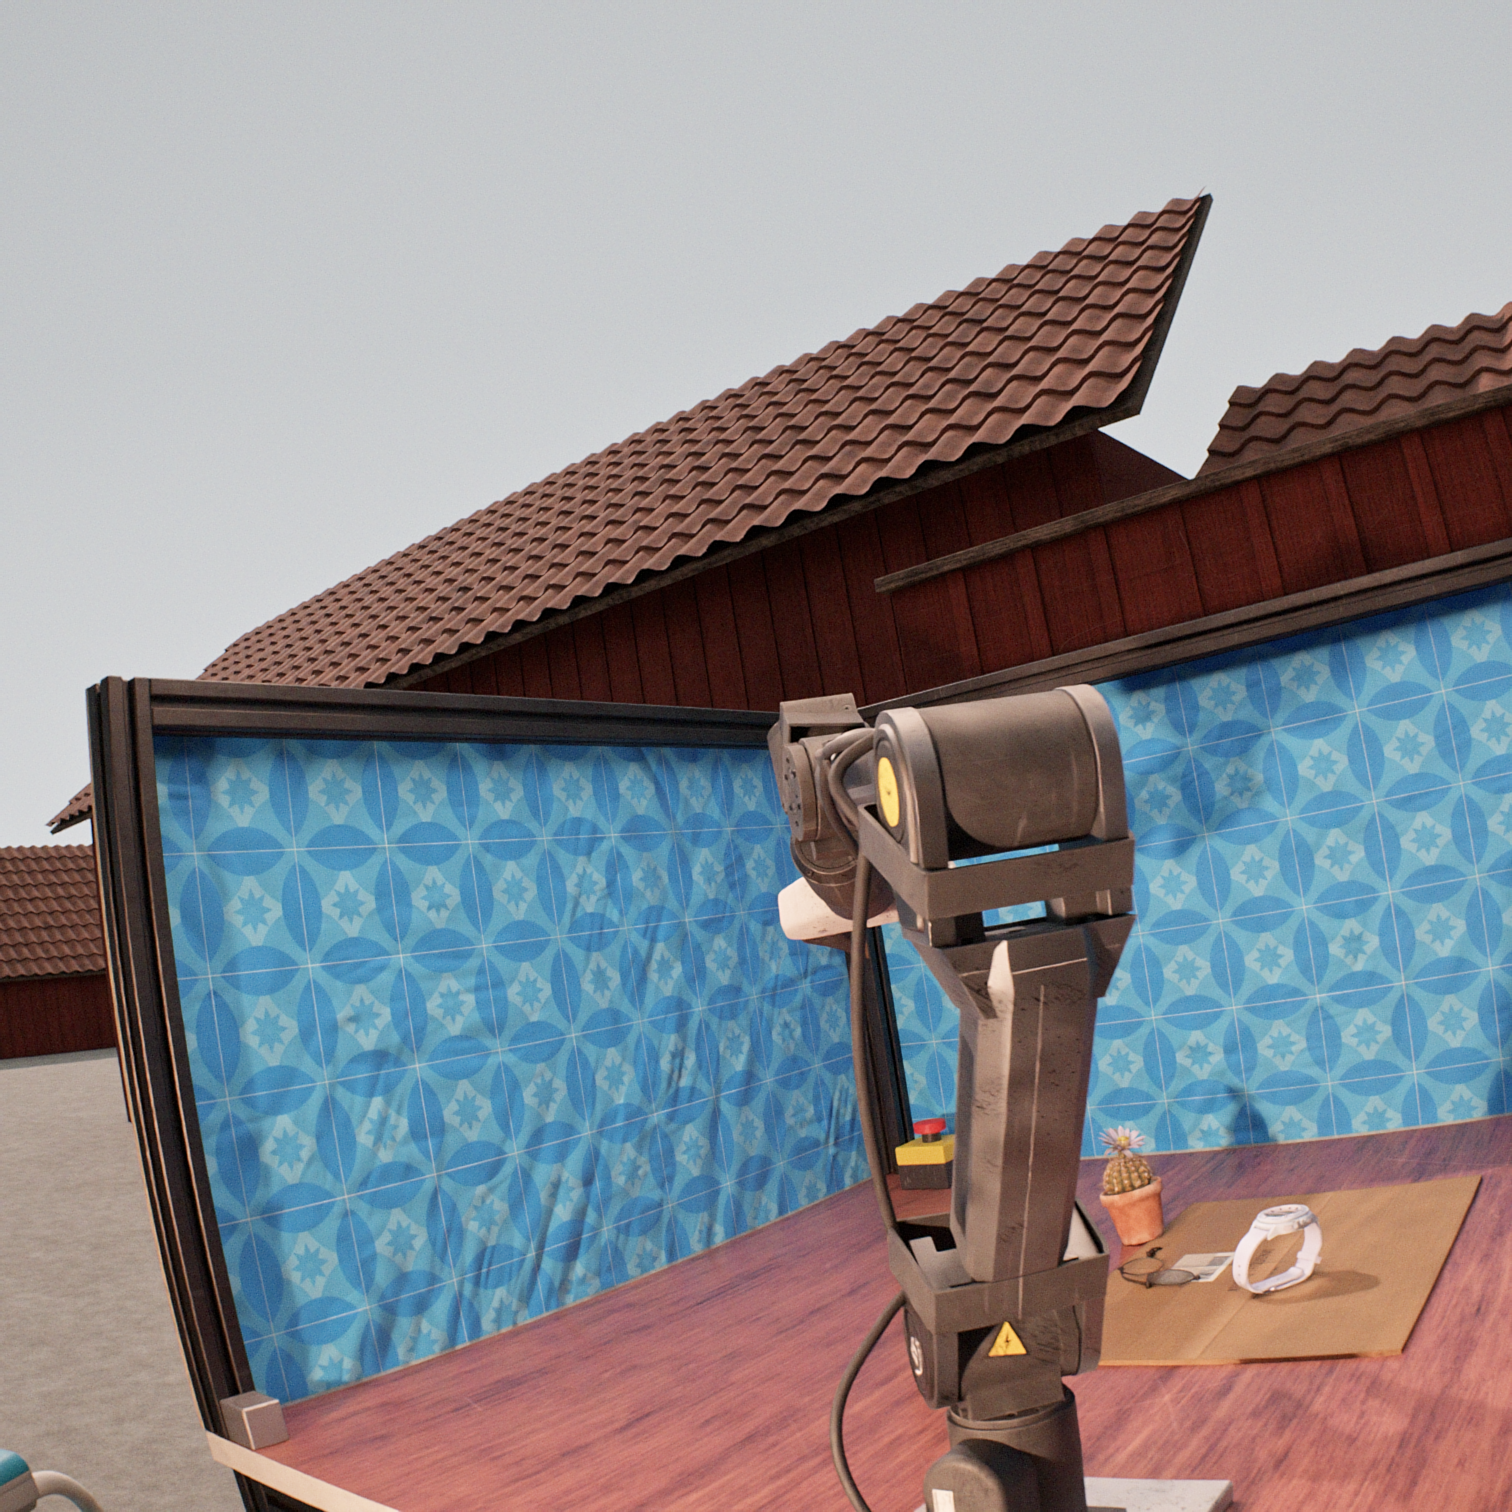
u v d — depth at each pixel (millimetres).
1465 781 1307
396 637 7695
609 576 6129
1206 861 1487
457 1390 993
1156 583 2440
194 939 1011
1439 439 2101
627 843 1453
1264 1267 978
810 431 6245
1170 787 1516
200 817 1040
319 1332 1009
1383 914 1359
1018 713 489
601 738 1399
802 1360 984
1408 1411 636
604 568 6288
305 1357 991
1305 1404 695
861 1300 1130
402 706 1193
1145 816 1534
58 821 9870
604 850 1422
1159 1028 1515
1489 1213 955
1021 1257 539
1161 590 2434
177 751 1034
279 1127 1034
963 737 480
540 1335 1143
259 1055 1036
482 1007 1242
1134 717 1545
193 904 1018
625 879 1439
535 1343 1118
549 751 1387
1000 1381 566
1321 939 1402
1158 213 6534
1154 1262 1064
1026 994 471
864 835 530
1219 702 1481
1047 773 479
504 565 7642
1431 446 2110
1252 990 1448
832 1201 1578
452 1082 1192
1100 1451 704
